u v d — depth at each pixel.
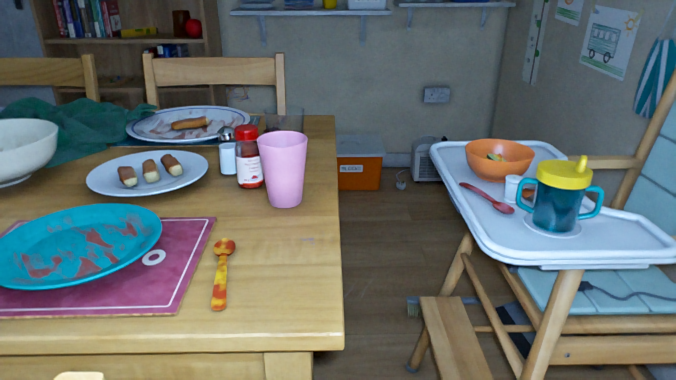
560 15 1.909
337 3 2.435
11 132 0.878
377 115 2.697
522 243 0.670
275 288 0.532
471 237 1.100
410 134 2.750
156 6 2.395
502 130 2.563
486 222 0.727
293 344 0.470
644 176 0.972
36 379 0.543
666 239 0.663
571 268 0.674
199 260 0.584
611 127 1.571
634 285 0.844
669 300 0.805
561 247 0.661
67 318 0.486
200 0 2.135
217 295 0.511
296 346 0.471
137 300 0.506
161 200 0.739
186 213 0.699
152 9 2.400
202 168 0.815
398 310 1.625
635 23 1.442
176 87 2.326
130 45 2.474
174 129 1.019
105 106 1.128
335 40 2.514
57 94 2.310
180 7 2.399
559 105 1.925
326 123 1.119
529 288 0.844
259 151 0.683
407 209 2.322
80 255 0.573
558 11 1.925
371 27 2.489
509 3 2.264
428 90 2.605
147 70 1.273
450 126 2.734
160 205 0.723
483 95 2.659
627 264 0.673
